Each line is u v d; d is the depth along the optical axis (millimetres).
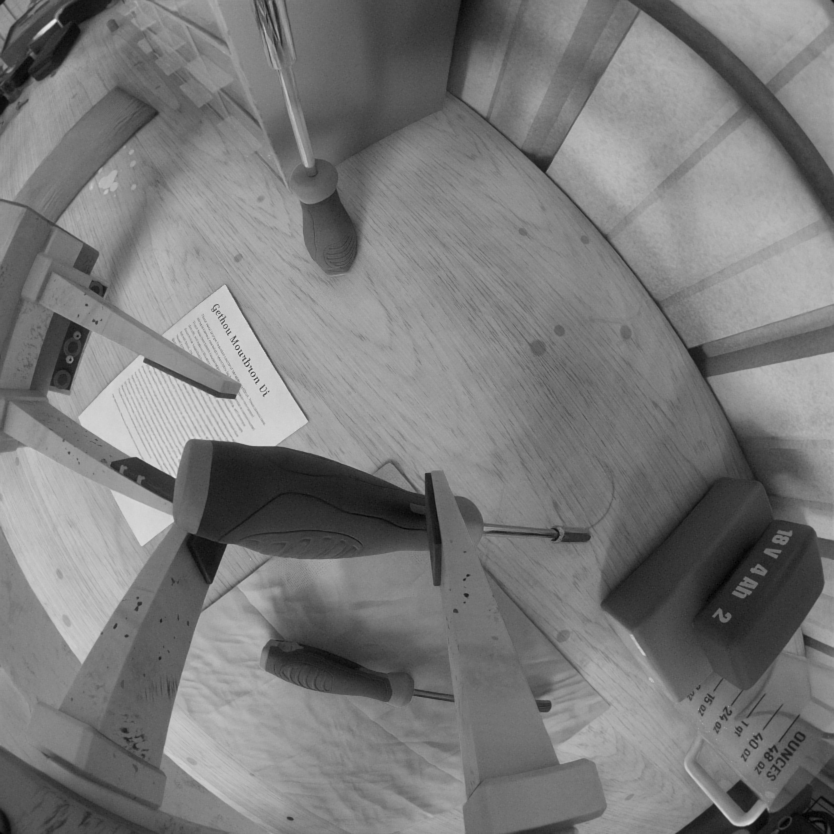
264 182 276
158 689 66
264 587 262
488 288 282
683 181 185
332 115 220
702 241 206
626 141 199
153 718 60
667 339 289
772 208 138
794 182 113
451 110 288
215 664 256
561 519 278
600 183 251
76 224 265
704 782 185
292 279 274
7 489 250
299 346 273
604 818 268
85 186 266
